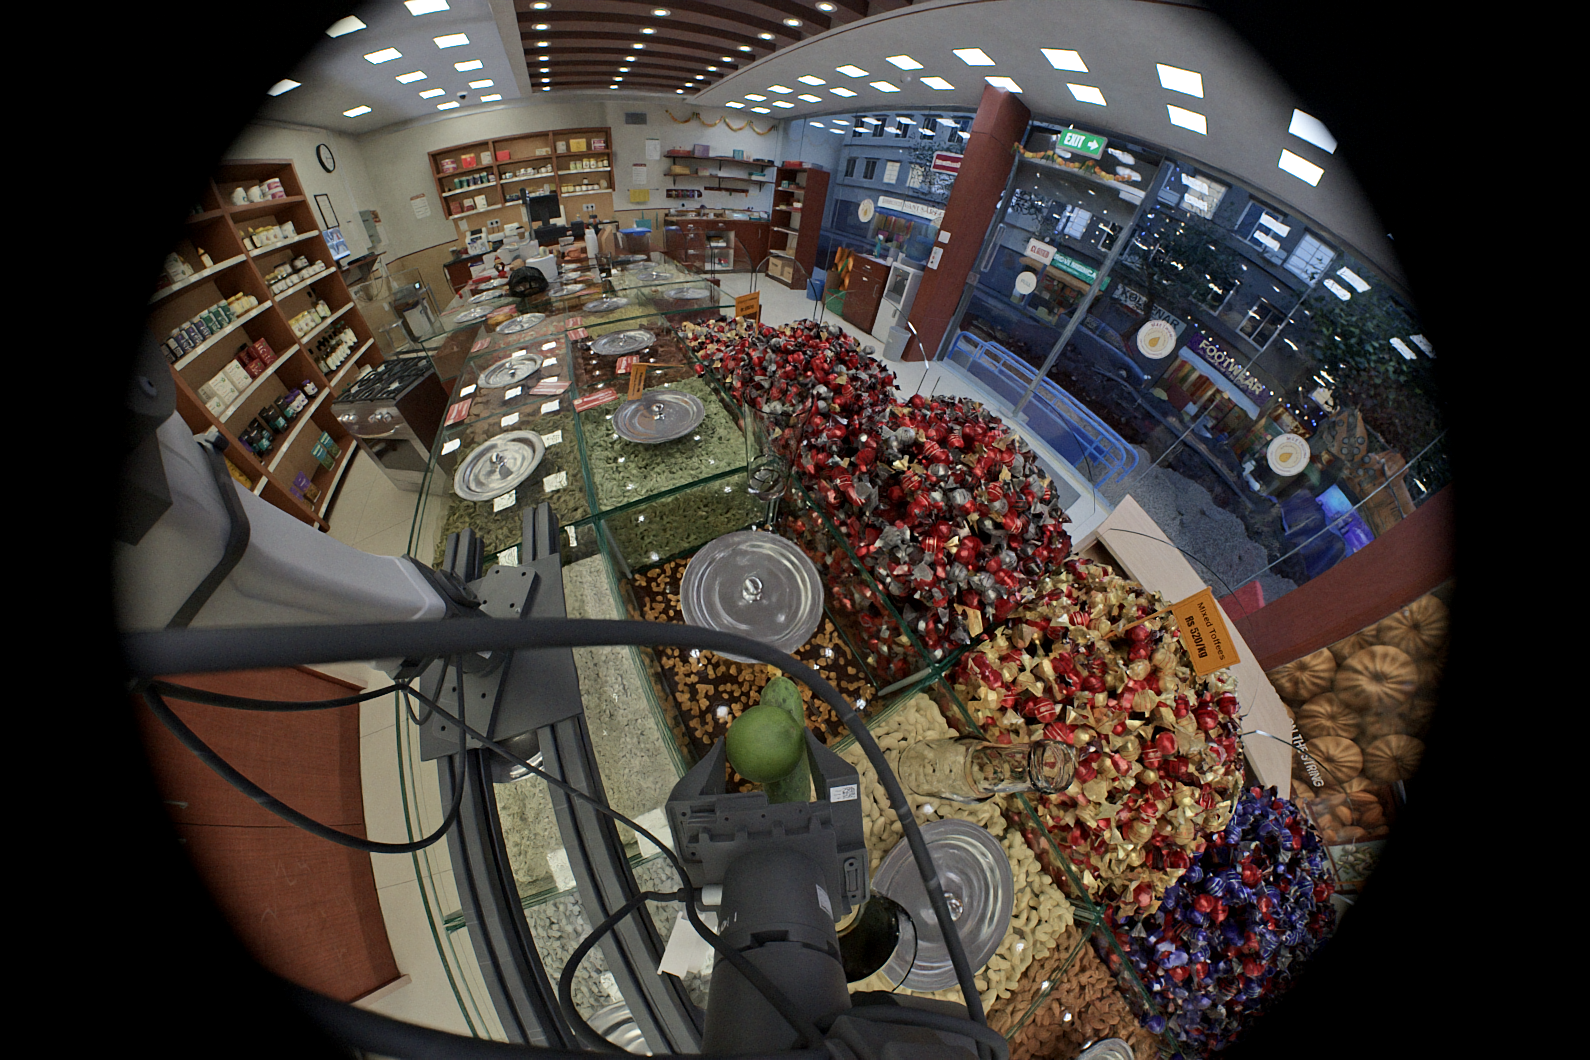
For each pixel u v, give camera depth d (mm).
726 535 454
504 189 2462
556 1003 120
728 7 759
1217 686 206
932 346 3164
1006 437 360
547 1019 101
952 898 214
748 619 398
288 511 877
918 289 2654
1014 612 373
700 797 154
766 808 142
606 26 804
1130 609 288
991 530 375
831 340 627
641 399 629
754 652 75
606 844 203
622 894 180
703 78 1792
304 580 59
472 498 428
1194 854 170
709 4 767
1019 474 347
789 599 422
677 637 60
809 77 1744
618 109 2373
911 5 586
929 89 1503
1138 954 135
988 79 1070
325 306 1087
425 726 210
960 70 1089
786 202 3866
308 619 63
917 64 1175
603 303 1019
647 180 3335
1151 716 226
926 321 2818
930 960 188
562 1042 94
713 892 122
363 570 104
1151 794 186
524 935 149
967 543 362
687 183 3618
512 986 107
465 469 461
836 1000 59
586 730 279
